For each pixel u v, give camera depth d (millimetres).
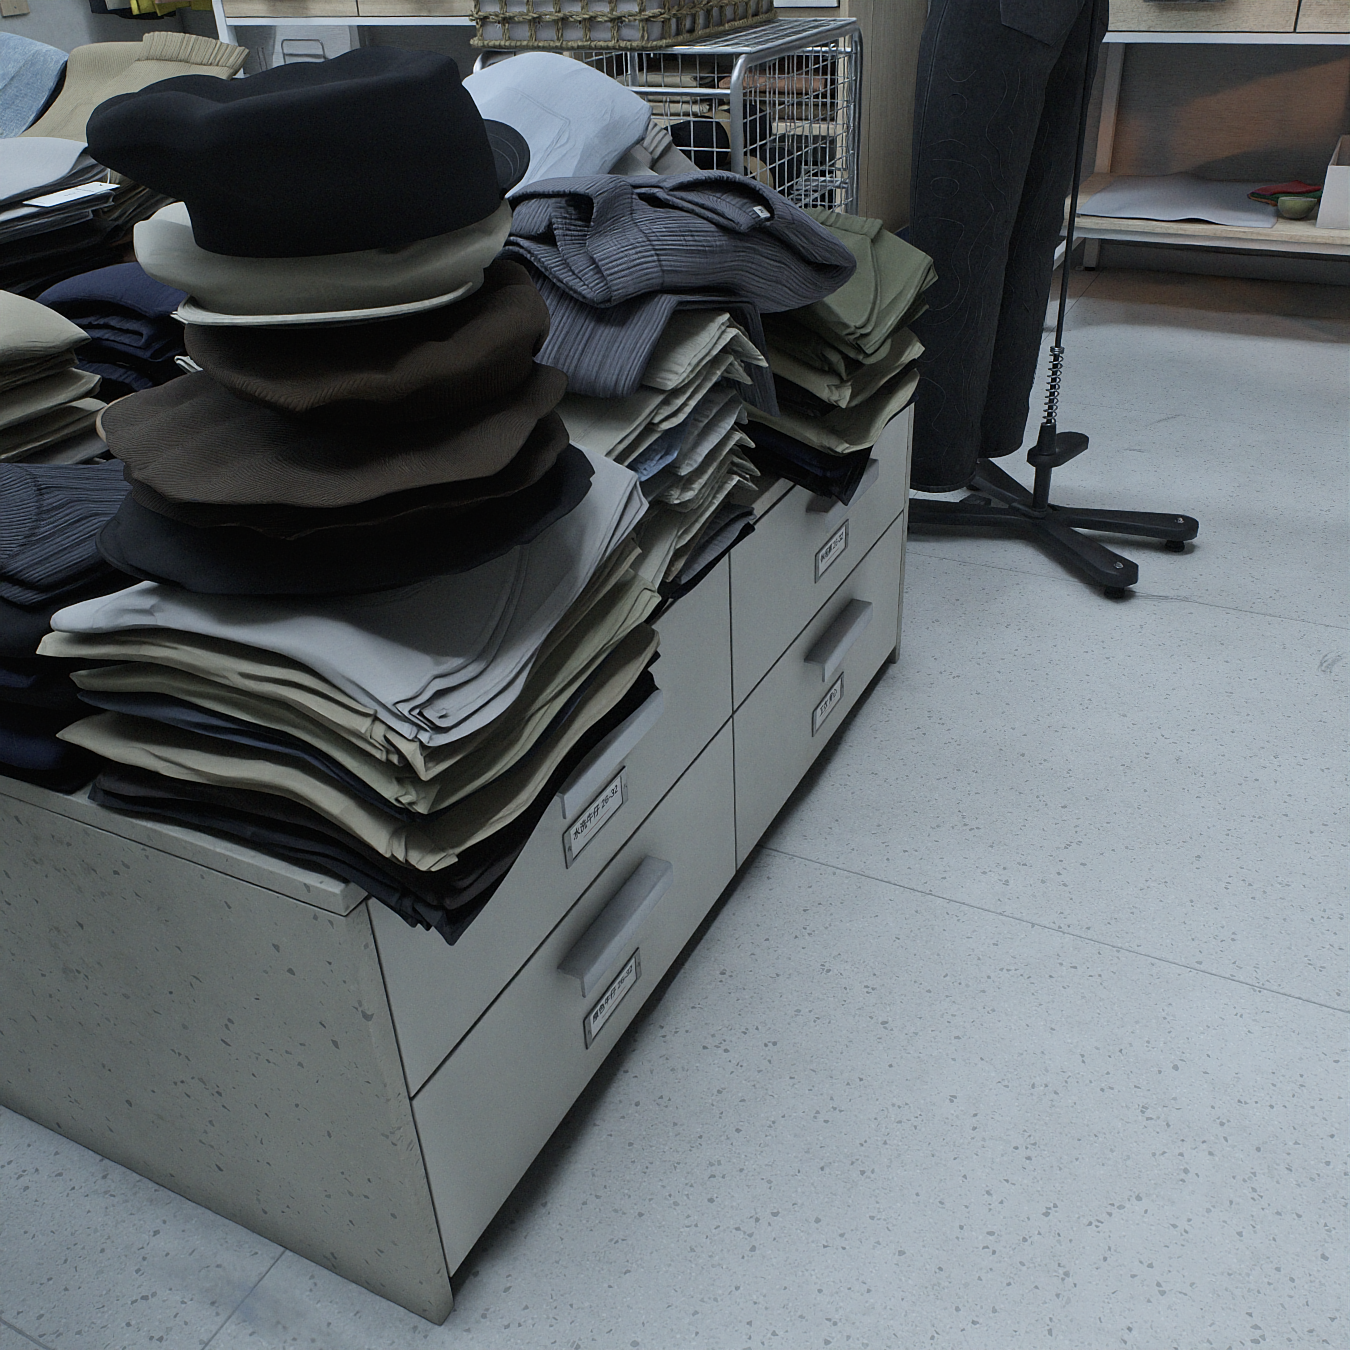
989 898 1419
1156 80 3333
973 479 2138
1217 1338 986
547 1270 1059
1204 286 3402
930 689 1785
